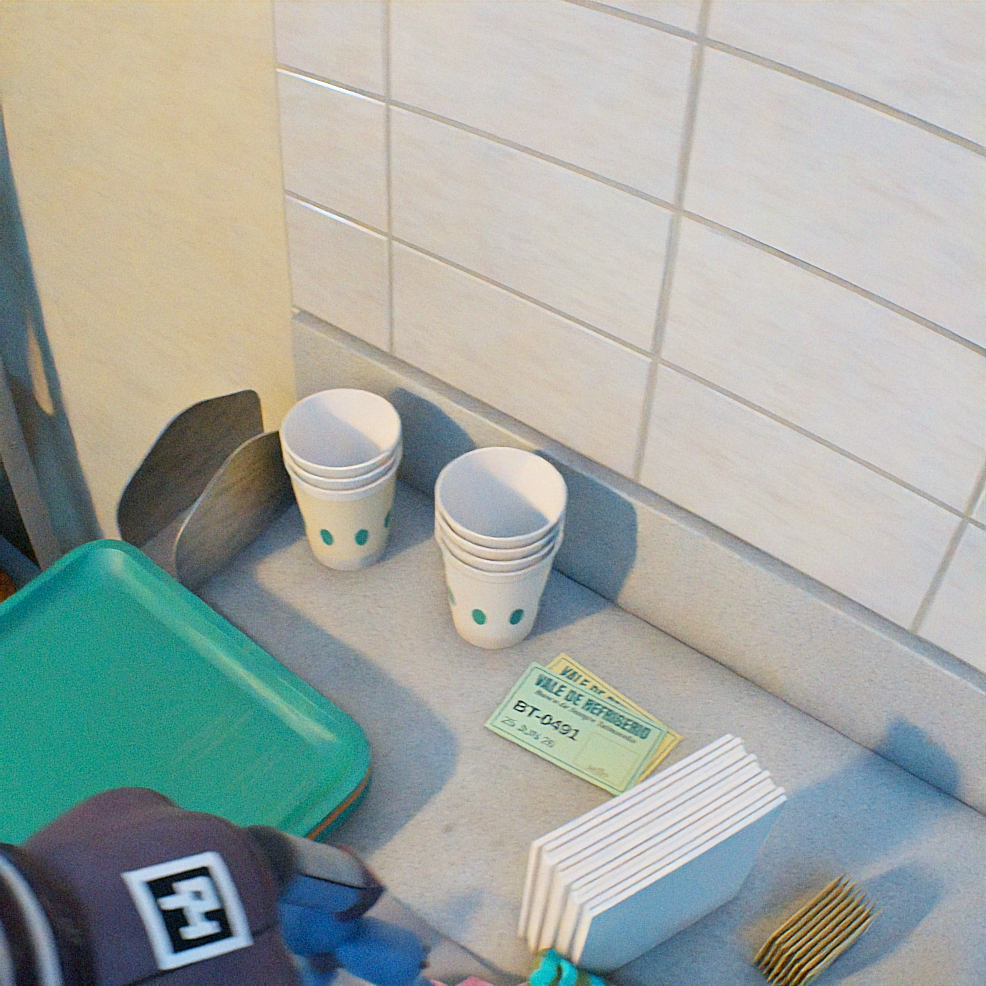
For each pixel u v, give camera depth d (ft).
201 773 2.129
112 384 3.699
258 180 2.582
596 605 2.562
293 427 2.460
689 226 1.898
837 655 2.210
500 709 2.348
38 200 3.323
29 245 3.536
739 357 1.997
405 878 2.079
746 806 1.770
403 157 2.221
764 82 1.634
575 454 2.421
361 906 1.034
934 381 1.754
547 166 2.011
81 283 3.440
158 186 2.856
